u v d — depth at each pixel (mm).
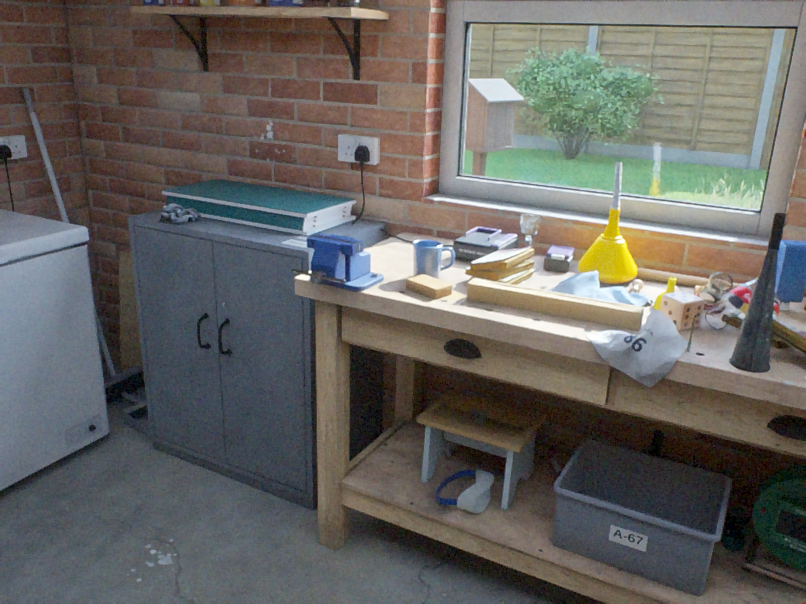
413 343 1861
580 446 2020
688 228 2075
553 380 1696
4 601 1975
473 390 2488
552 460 2253
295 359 2233
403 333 1867
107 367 3067
